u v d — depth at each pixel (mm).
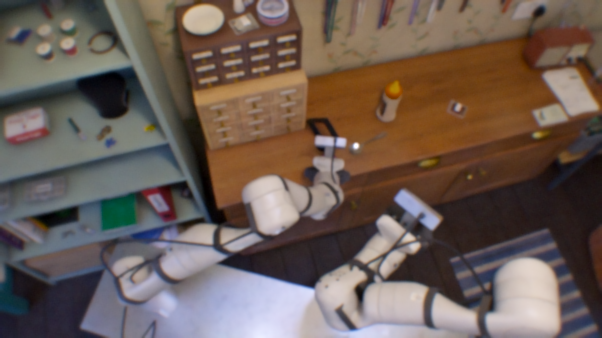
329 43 1541
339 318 753
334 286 748
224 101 1299
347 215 1889
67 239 1749
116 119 1305
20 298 1962
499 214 2295
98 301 1271
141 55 1003
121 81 1219
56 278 2008
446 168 1728
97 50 973
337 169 1282
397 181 1697
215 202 2292
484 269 2146
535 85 1687
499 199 2330
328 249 2188
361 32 1534
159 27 1272
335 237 2217
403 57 1730
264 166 1496
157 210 1677
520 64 1736
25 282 2070
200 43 1158
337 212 1840
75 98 1339
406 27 1573
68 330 1974
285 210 823
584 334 1997
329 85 1660
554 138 1806
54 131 1282
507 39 1806
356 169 1498
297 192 956
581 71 1731
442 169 1726
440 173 1748
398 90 1450
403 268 2149
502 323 585
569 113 1628
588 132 2193
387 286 719
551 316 564
